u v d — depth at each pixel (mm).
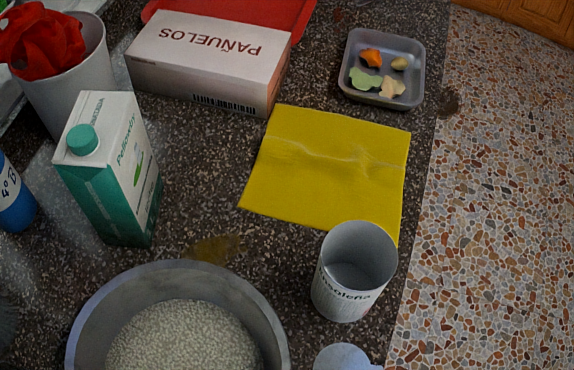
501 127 1857
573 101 1986
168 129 648
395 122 667
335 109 676
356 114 673
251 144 637
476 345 1349
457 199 1652
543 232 1579
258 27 662
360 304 448
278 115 665
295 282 530
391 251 448
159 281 463
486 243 1553
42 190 587
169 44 639
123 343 452
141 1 820
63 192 586
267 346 451
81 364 403
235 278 443
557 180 1714
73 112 427
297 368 475
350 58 721
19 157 616
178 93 668
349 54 708
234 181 603
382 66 728
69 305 502
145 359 442
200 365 442
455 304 1429
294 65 725
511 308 1416
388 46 746
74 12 559
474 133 1831
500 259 1519
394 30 786
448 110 1894
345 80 691
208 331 463
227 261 542
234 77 606
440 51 762
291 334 496
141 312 473
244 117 663
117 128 416
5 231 543
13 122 598
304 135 646
